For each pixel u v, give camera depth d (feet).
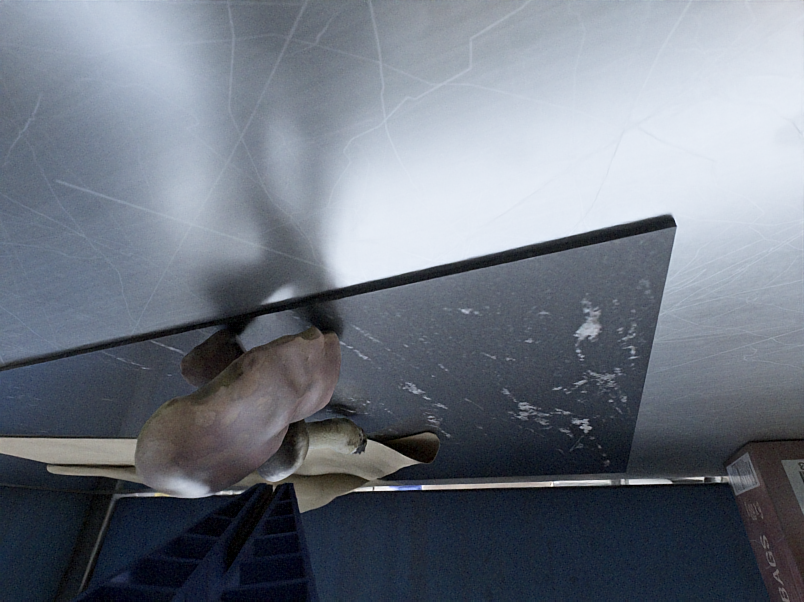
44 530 2.042
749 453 0.834
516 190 0.247
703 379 0.523
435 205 0.259
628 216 0.264
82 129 0.215
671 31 0.169
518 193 0.249
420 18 0.166
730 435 0.787
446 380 0.523
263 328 0.401
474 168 0.233
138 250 0.306
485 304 0.353
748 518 0.922
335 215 0.269
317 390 0.368
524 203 0.256
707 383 0.536
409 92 0.194
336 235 0.286
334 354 0.384
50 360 0.489
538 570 1.336
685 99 0.194
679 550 1.225
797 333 0.405
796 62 0.178
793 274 0.318
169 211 0.268
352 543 1.613
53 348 0.472
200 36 0.174
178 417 0.282
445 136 0.214
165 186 0.249
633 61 0.179
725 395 0.577
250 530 0.354
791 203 0.252
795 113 0.200
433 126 0.209
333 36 0.173
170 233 0.288
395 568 1.508
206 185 0.247
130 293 0.361
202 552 0.315
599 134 0.212
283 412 0.327
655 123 0.206
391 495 1.643
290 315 0.377
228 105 0.201
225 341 0.375
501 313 0.366
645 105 0.197
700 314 0.375
